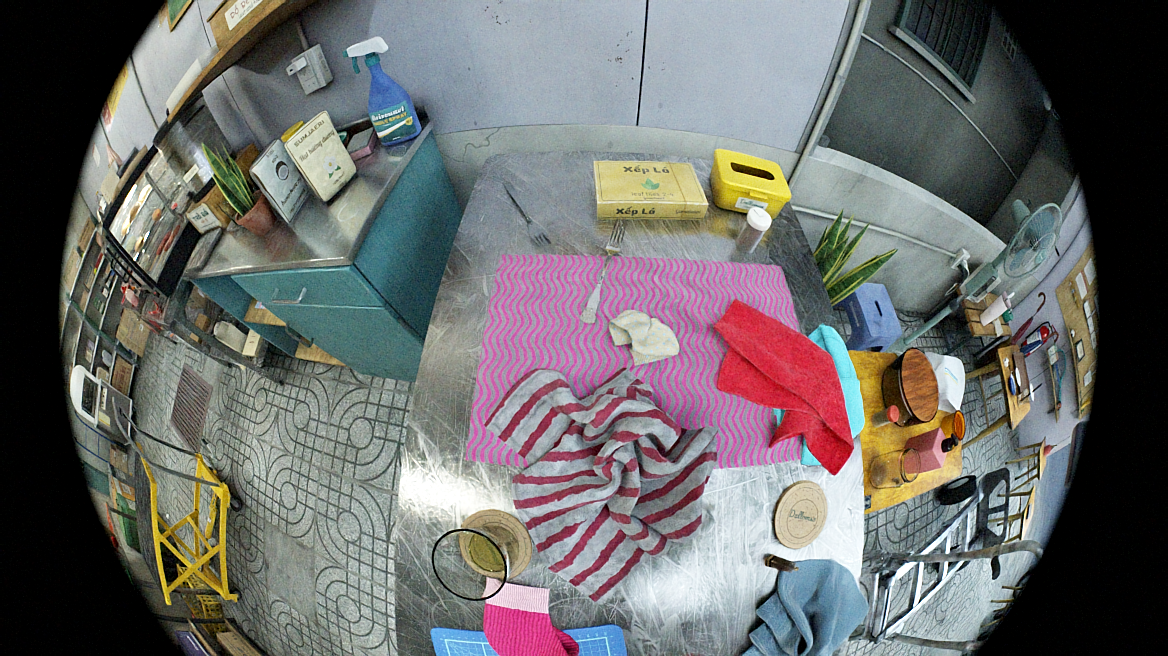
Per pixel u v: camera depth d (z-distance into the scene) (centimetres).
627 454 32.1
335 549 82.3
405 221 63.6
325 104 56.8
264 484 90.5
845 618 20.3
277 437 102.6
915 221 72.7
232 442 97.6
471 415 38.9
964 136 77.4
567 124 70.1
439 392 40.4
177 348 124.4
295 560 75.6
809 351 38.3
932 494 75.9
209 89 32.6
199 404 104.2
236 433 100.4
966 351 108.8
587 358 42.2
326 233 48.2
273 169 40.9
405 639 23.4
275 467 95.5
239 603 49.0
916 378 51.3
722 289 46.7
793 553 28.3
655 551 29.0
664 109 64.0
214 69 18.4
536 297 46.8
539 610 27.1
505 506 33.7
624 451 32.4
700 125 66.4
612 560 29.7
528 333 44.1
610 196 51.0
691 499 30.6
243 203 42.2
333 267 47.4
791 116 58.0
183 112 23.4
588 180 59.0
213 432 98.0
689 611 26.4
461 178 85.6
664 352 40.7
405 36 45.9
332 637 59.3
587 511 31.4
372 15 38.8
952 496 61.3
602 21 46.4
